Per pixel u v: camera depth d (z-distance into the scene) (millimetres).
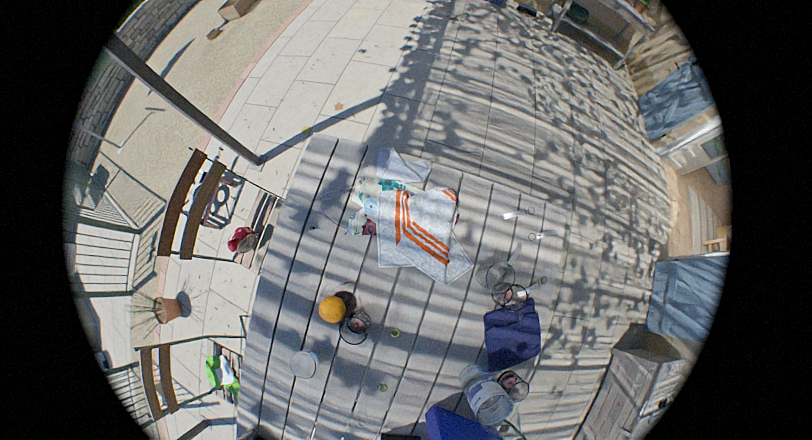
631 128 1545
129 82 1931
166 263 1277
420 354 530
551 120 1516
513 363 500
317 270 578
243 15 1950
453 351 530
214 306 1227
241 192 1401
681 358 581
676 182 1421
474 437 384
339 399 498
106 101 1573
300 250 589
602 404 887
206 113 1574
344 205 616
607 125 1533
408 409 491
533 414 1043
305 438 457
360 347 535
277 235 598
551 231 581
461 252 582
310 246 592
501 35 1735
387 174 615
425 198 584
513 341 516
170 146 1518
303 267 580
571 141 1479
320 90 1566
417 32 1713
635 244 1292
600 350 1121
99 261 1240
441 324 547
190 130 1543
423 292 566
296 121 1508
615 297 1207
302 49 1689
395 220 587
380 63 1620
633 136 1524
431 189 583
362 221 585
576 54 1742
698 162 1064
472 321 547
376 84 1569
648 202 1371
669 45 906
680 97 940
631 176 1423
